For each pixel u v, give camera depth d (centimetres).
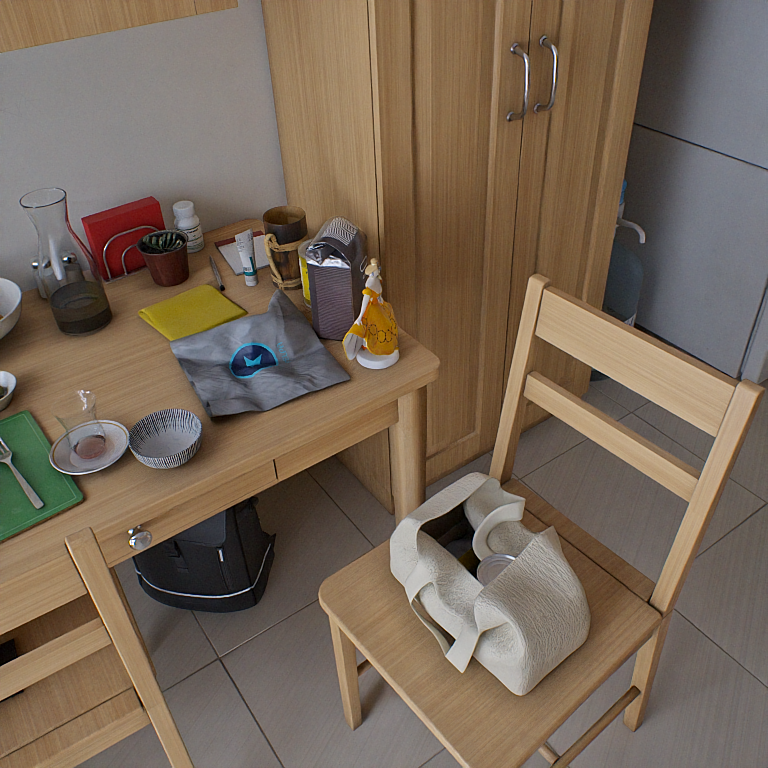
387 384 123.0
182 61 147.8
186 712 159.3
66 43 134.5
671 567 117.6
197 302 142.7
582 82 156.6
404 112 134.1
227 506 119.2
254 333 127.1
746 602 174.7
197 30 146.5
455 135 143.8
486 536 122.3
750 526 191.8
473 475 121.7
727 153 204.5
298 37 143.2
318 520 198.9
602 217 183.8
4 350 134.6
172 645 171.8
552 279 184.8
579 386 218.2
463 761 104.4
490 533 123.6
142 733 156.1
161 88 148.0
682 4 198.6
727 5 188.9
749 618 171.5
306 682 163.5
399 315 159.5
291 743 153.3
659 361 108.7
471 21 132.8
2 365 131.1
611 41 155.7
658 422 223.2
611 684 160.5
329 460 216.1
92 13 105.6
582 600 111.2
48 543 99.9
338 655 138.5
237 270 152.2
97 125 144.5
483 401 193.7
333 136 146.8
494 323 180.0
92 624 95.2
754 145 197.3
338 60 134.8
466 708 110.1
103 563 87.1
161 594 174.0
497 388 194.4
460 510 133.6
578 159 168.0
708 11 193.5
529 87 142.1
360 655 168.0
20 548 99.4
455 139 144.3
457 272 163.5
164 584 171.0
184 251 147.0
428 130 139.6
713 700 156.9
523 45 142.2
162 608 179.6
